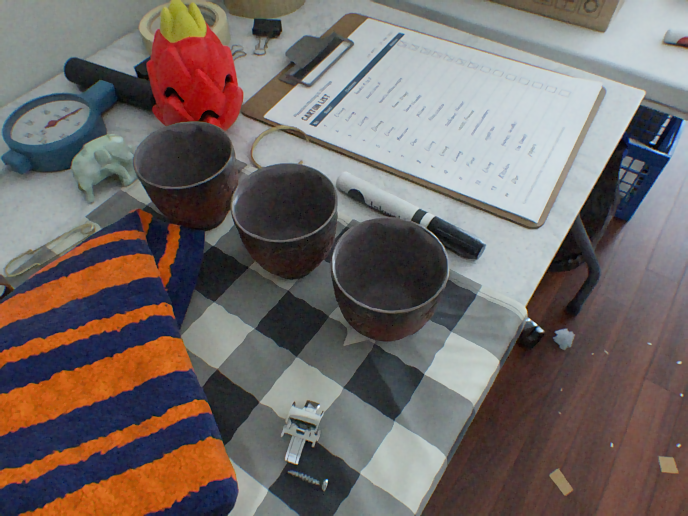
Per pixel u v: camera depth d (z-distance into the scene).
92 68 0.530
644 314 1.270
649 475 1.045
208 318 0.382
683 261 1.364
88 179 0.440
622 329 1.246
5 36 0.514
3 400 0.305
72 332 0.327
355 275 0.370
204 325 0.378
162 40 0.422
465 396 0.341
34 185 0.469
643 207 1.481
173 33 0.419
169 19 0.413
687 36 0.648
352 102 0.528
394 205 0.426
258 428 0.332
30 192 0.464
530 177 0.459
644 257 1.374
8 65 0.529
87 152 0.435
